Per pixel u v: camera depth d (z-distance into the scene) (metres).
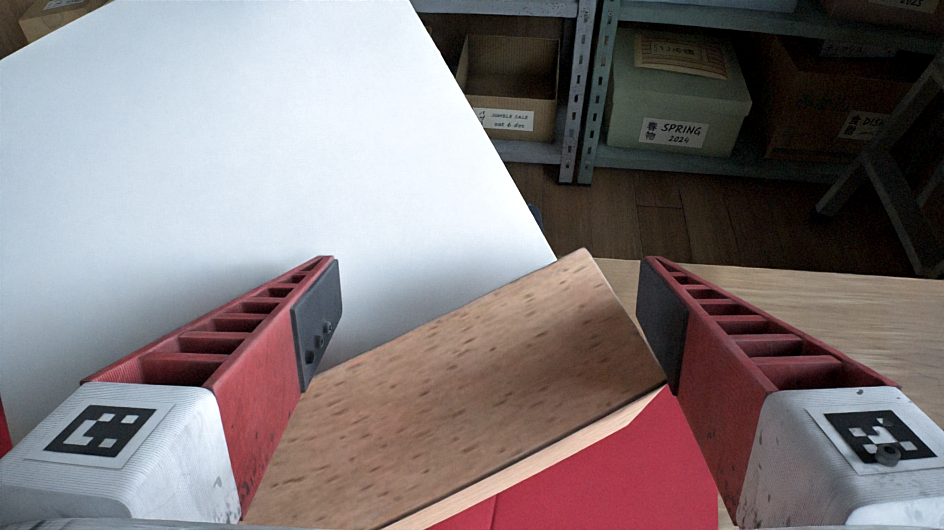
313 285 0.119
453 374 0.116
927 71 1.075
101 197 0.152
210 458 0.074
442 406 0.113
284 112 0.158
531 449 0.108
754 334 0.091
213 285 0.144
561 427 0.109
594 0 1.140
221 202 0.151
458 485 0.107
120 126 0.159
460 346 0.118
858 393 0.071
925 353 0.366
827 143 1.387
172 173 0.154
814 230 1.413
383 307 0.142
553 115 1.421
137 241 0.148
